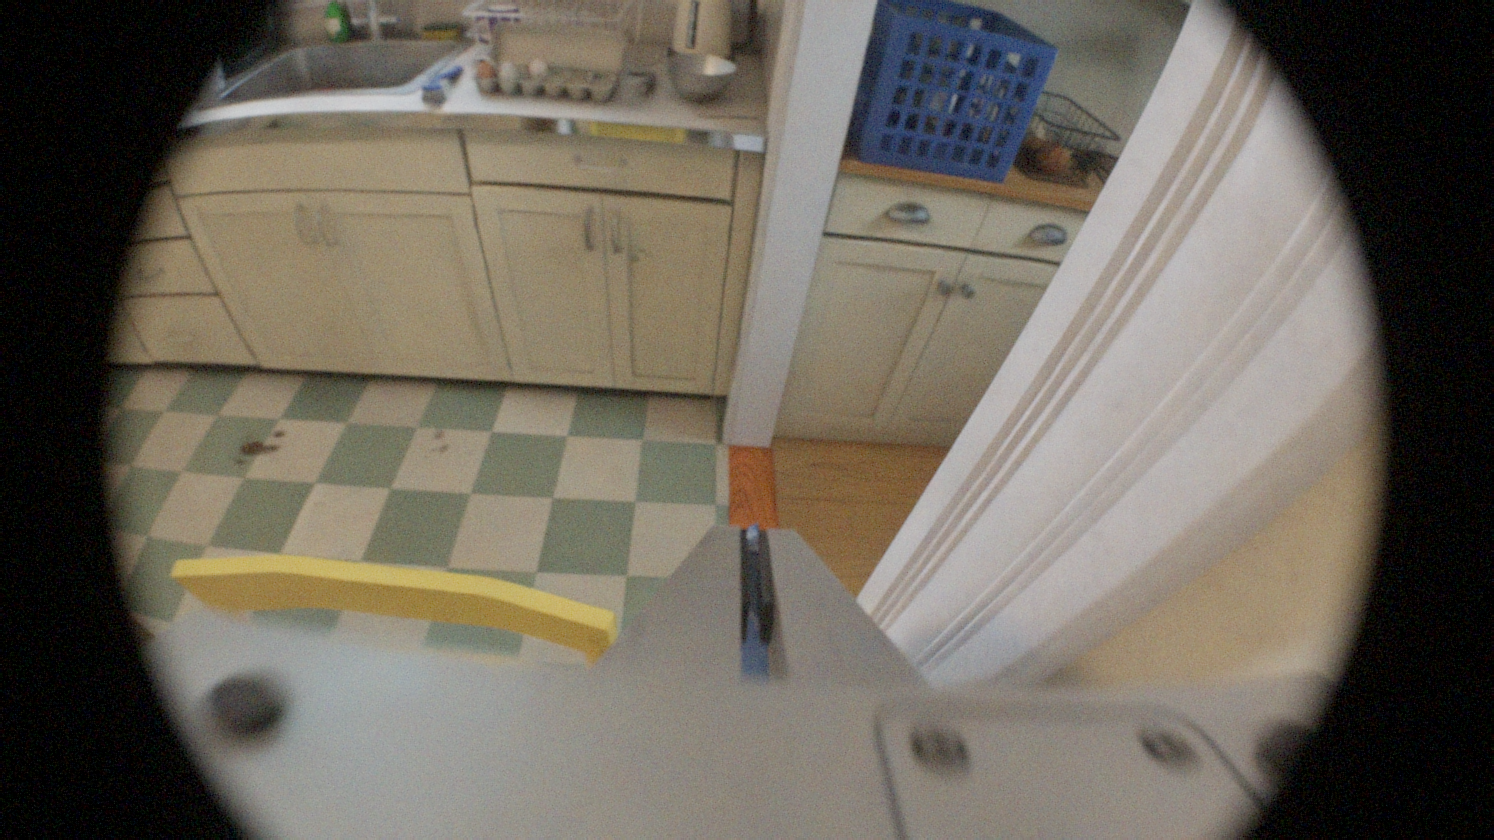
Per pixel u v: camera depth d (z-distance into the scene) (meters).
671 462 1.688
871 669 0.074
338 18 1.302
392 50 1.370
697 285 1.461
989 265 1.324
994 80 0.997
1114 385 0.177
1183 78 0.141
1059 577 0.194
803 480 1.706
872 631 0.085
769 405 1.627
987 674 0.235
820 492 1.684
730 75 1.172
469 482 1.552
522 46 1.204
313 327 1.503
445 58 1.280
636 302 1.495
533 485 1.573
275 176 1.157
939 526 0.297
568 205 1.274
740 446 1.757
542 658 1.267
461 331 1.545
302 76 1.374
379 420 1.651
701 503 1.604
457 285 1.431
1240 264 0.130
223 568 0.416
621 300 1.479
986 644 0.238
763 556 0.116
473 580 0.447
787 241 1.232
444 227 1.304
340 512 1.432
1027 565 0.221
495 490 1.546
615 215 1.275
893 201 1.198
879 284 1.369
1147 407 0.164
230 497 1.404
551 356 1.628
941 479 0.293
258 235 1.272
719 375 1.697
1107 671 0.192
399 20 1.350
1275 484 0.121
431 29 1.363
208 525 1.338
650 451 1.705
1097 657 0.198
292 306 1.444
